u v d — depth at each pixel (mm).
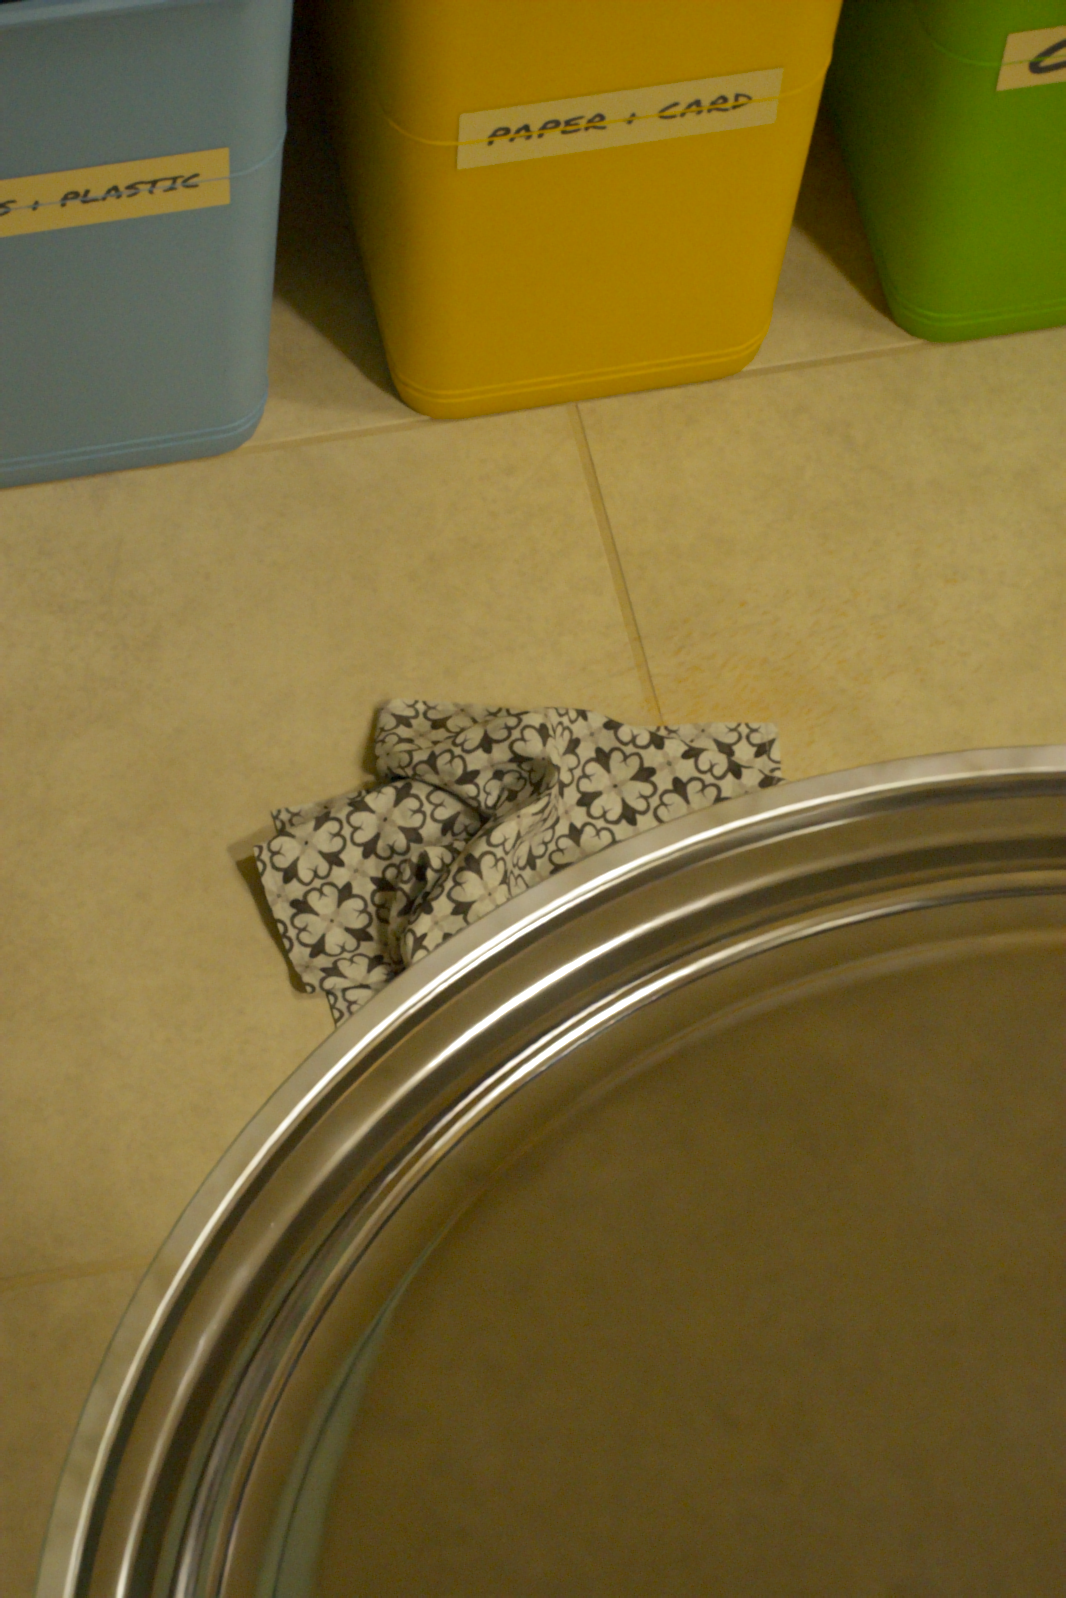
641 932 1284
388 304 2417
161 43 2140
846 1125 1245
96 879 2327
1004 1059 1256
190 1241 1220
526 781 2313
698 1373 1207
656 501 2453
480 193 2295
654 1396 1203
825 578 2430
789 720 2385
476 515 2445
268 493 2449
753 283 2418
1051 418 2486
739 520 2448
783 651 2406
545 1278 1219
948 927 1281
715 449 2471
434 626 2409
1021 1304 1219
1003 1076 1253
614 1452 1195
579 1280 1219
